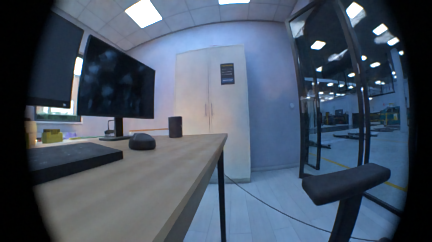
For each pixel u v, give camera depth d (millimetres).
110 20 1375
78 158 86
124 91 554
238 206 1171
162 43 2342
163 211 61
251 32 2132
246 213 1043
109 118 2108
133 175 108
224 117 1714
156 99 2337
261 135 2112
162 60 2333
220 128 1720
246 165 1678
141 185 89
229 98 1708
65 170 60
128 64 566
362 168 142
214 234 806
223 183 709
